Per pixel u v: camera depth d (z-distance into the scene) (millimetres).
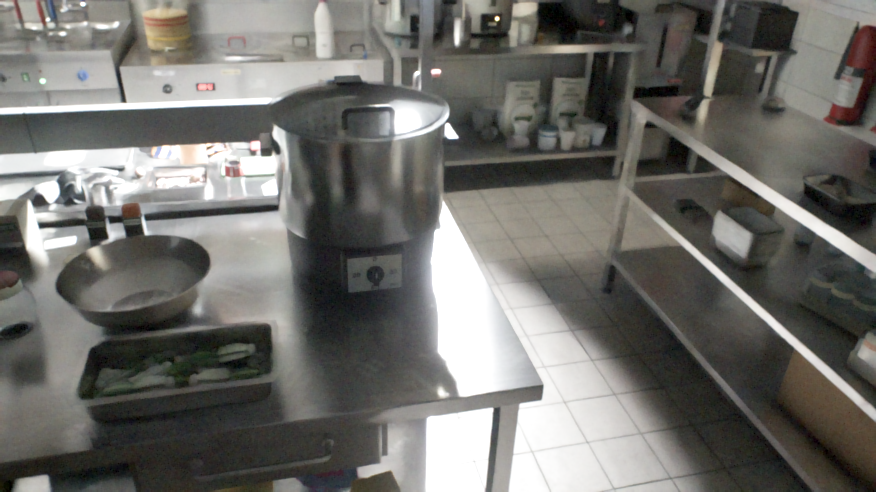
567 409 2414
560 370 2599
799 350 1918
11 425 1079
